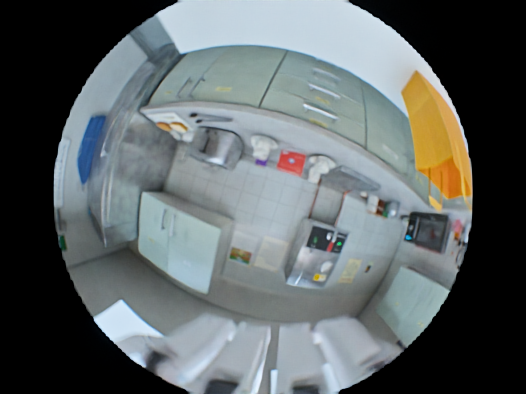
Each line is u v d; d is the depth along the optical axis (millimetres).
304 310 1037
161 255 758
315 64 469
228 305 1061
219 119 512
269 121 472
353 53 152
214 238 745
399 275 630
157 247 759
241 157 1054
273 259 1051
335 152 525
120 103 387
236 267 1062
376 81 201
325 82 467
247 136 693
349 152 466
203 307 961
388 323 364
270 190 1059
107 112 402
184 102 460
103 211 393
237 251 1060
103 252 612
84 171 331
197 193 1076
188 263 750
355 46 122
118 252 878
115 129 380
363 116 461
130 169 602
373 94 457
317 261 830
